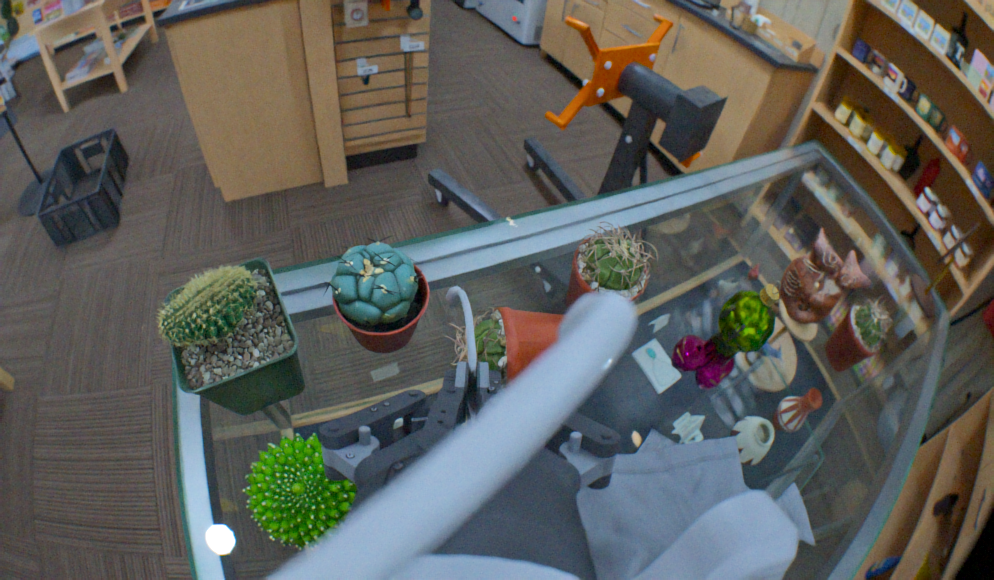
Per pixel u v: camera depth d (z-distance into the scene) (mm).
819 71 1280
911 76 709
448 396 185
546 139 2172
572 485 113
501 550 62
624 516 184
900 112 830
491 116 2316
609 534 177
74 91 2805
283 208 1757
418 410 181
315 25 1323
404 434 182
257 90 1471
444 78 2644
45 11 3367
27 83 3194
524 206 1793
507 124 2262
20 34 3628
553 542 67
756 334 200
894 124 882
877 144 878
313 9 1279
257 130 1591
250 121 1552
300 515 188
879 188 1035
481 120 2282
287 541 183
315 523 188
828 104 1194
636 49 956
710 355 247
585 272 295
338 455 144
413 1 1356
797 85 1320
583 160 2051
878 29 824
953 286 544
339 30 1421
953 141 457
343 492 202
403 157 1988
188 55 1271
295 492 198
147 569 693
